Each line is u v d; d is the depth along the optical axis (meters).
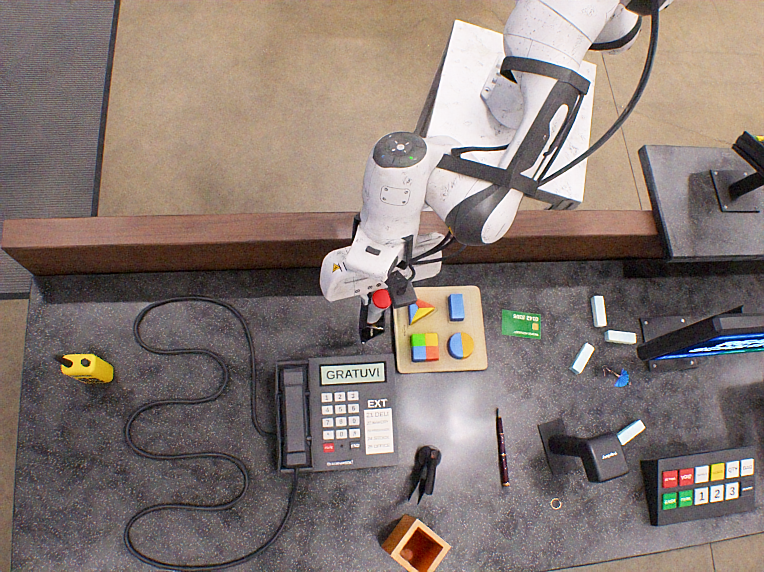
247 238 1.044
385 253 0.829
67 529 0.975
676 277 1.311
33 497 0.982
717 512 1.126
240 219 1.053
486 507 1.092
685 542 1.122
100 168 2.137
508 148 0.751
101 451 1.024
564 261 1.281
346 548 1.034
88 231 1.005
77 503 0.991
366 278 0.918
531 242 1.160
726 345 0.994
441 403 1.142
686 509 1.114
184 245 1.031
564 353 1.212
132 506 1.003
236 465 1.052
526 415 1.159
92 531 0.980
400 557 0.940
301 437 1.006
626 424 1.183
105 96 2.230
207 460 1.047
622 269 1.296
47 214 2.047
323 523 1.042
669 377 1.230
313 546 1.027
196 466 1.041
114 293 1.116
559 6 0.691
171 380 1.082
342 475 1.073
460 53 1.422
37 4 2.318
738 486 1.135
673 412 1.206
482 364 1.159
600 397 1.193
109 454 1.025
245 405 1.088
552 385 1.187
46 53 2.251
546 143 0.747
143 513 0.996
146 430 1.047
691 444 1.190
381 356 1.081
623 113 0.776
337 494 1.061
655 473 1.112
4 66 2.207
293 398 1.011
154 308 1.119
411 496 1.067
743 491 1.132
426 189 0.818
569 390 1.189
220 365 1.104
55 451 1.012
